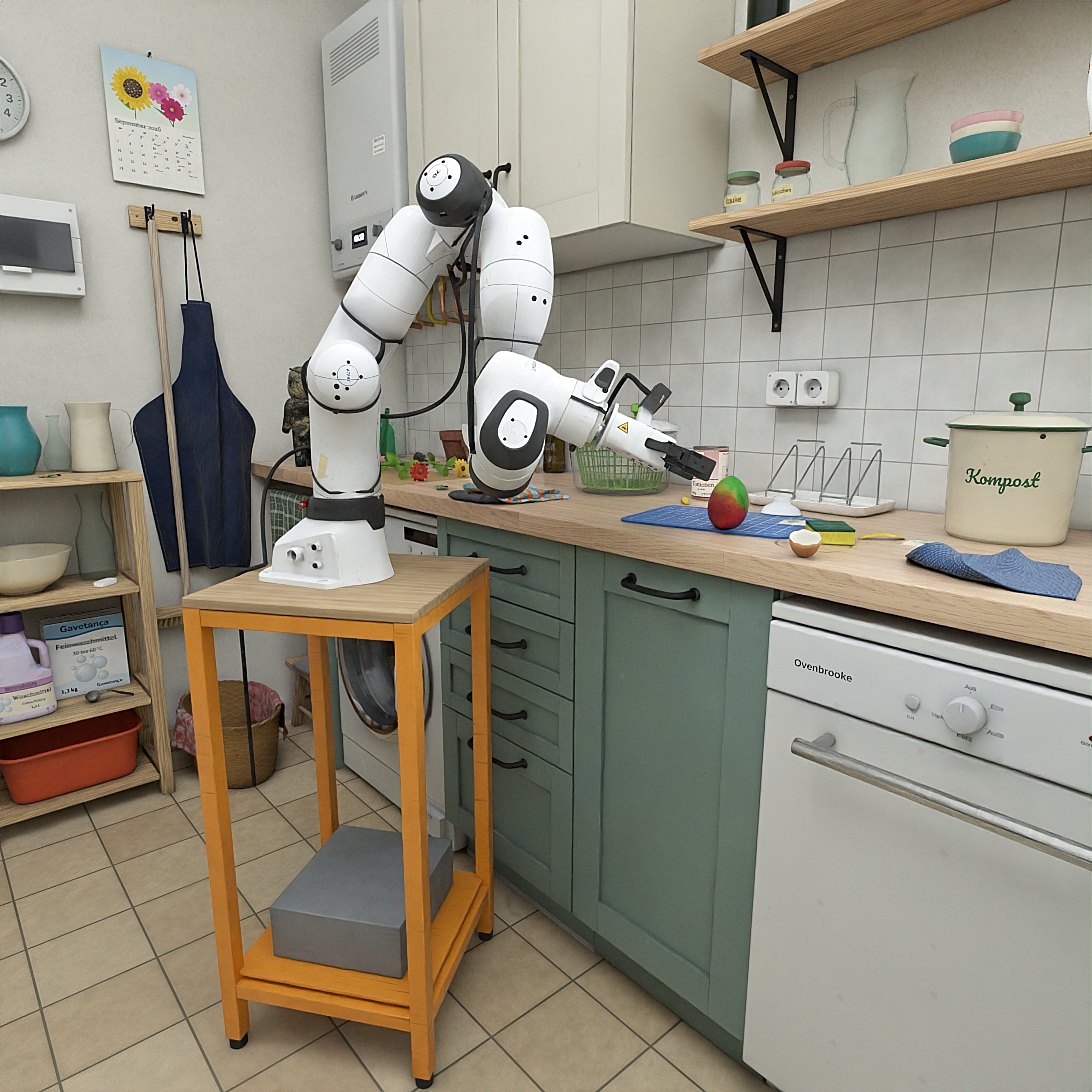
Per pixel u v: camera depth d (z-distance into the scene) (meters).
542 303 1.071
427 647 1.813
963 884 0.859
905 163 1.358
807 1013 1.046
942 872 0.875
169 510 2.253
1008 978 0.834
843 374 1.490
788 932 1.053
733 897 1.142
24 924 1.594
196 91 2.133
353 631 1.080
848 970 0.988
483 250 1.099
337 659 2.209
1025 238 1.226
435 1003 1.228
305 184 2.392
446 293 2.492
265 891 1.707
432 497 1.607
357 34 2.130
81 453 1.972
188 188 2.158
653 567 1.179
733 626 1.077
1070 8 1.147
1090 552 1.038
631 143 1.437
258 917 1.621
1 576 1.815
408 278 1.162
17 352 1.964
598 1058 1.277
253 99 2.251
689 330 1.758
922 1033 0.920
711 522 1.185
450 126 1.837
